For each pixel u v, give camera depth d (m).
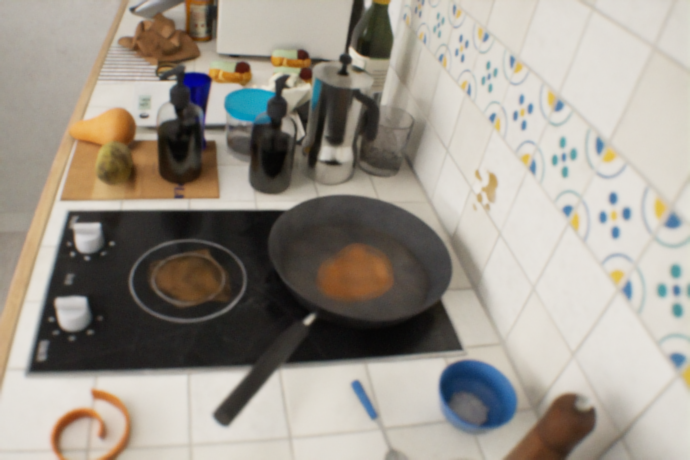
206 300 0.651
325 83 0.785
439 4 0.848
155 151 0.883
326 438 0.543
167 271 0.677
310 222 0.776
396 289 0.714
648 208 0.446
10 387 0.518
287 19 1.181
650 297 0.444
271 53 1.227
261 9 1.153
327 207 0.786
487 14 0.704
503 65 0.671
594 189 0.515
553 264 0.582
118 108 0.842
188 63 1.179
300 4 1.164
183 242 0.724
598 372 0.507
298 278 0.701
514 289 0.659
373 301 0.691
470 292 0.749
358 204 0.797
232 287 0.676
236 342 0.612
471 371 0.601
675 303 0.415
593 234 0.518
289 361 0.604
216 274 0.689
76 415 0.501
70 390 0.531
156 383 0.558
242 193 0.838
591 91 0.513
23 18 1.452
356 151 0.891
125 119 0.838
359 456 0.533
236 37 1.185
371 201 0.796
